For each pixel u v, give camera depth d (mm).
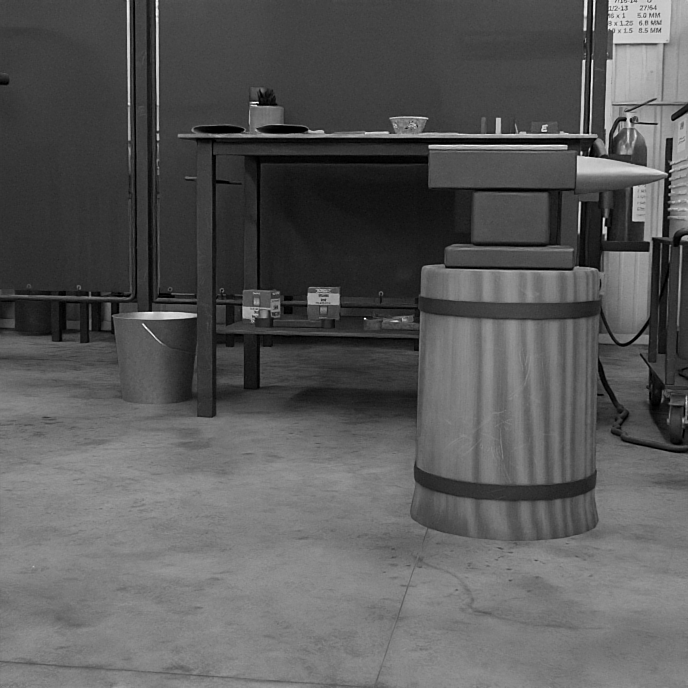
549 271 2398
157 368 4041
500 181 2487
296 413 3906
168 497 2747
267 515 2594
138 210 4568
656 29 5914
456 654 1789
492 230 2505
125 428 3606
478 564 2249
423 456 2536
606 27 4242
